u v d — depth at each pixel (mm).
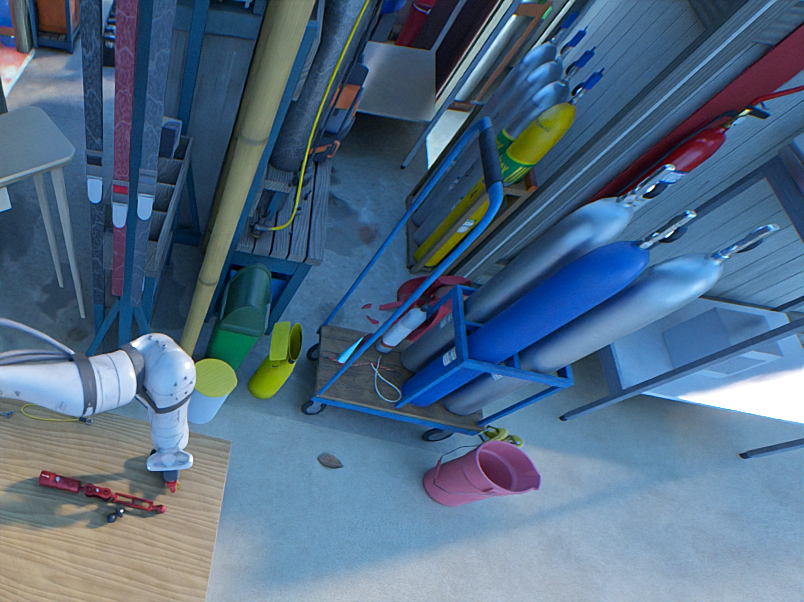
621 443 1670
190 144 1491
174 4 601
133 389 369
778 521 1543
